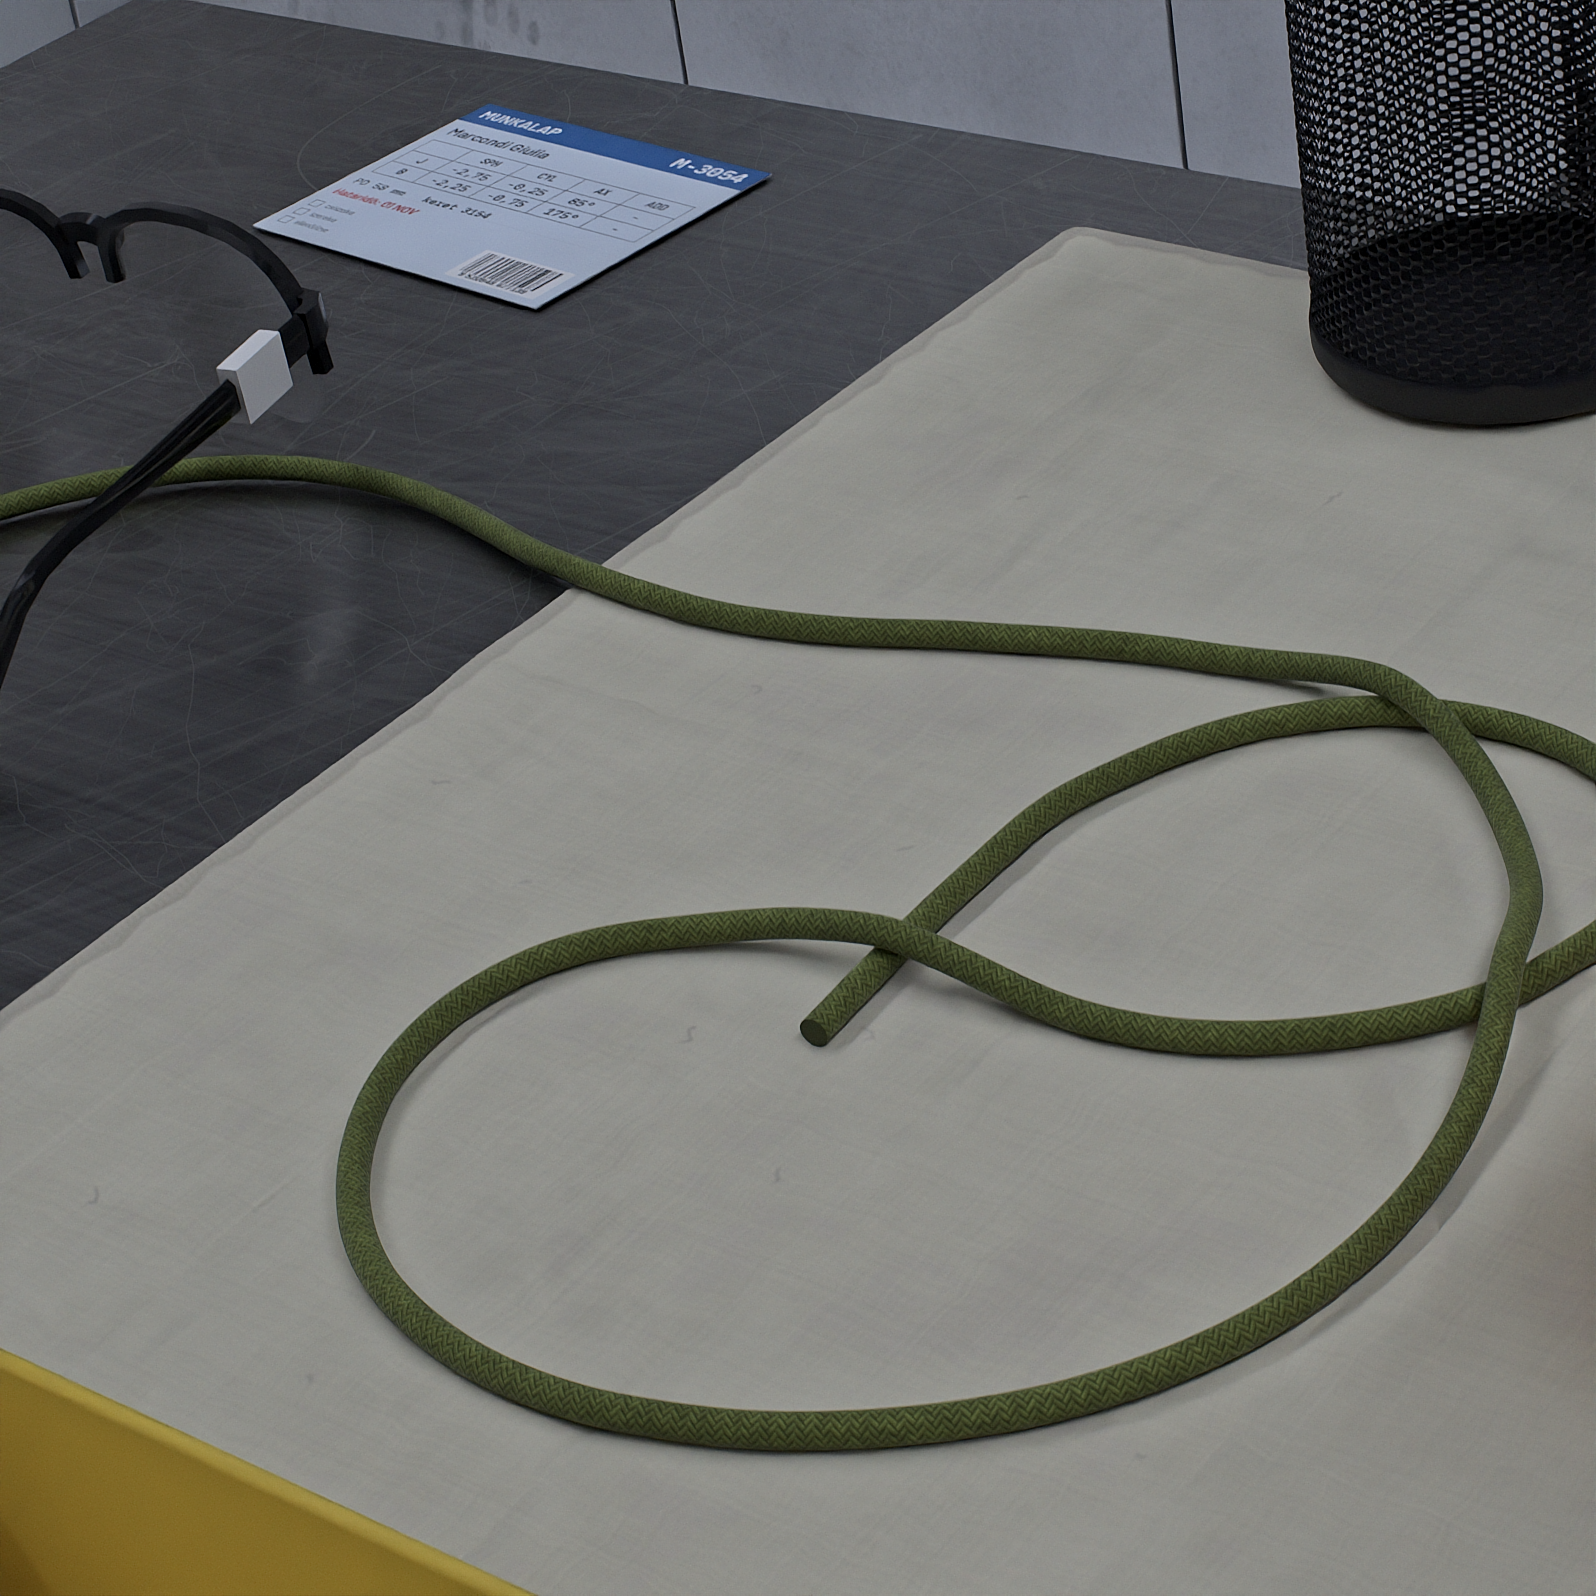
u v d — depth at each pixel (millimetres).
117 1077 655
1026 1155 607
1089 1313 573
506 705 745
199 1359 589
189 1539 476
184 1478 470
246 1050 658
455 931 681
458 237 940
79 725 761
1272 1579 521
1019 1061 627
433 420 858
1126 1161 602
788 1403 564
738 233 924
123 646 787
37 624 799
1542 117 838
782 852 690
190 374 894
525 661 757
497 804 715
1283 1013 630
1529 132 758
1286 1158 598
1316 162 822
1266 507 776
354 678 764
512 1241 604
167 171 1002
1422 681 712
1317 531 765
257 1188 624
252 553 814
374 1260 596
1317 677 707
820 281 895
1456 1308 564
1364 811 678
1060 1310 574
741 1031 645
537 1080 640
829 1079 630
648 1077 637
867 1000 648
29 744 757
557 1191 614
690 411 846
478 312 904
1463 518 762
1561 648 716
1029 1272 583
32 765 750
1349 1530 528
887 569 773
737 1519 544
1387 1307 566
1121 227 900
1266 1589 519
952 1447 552
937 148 953
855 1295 582
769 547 787
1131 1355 564
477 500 822
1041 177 931
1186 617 743
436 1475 560
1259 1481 538
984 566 769
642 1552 541
